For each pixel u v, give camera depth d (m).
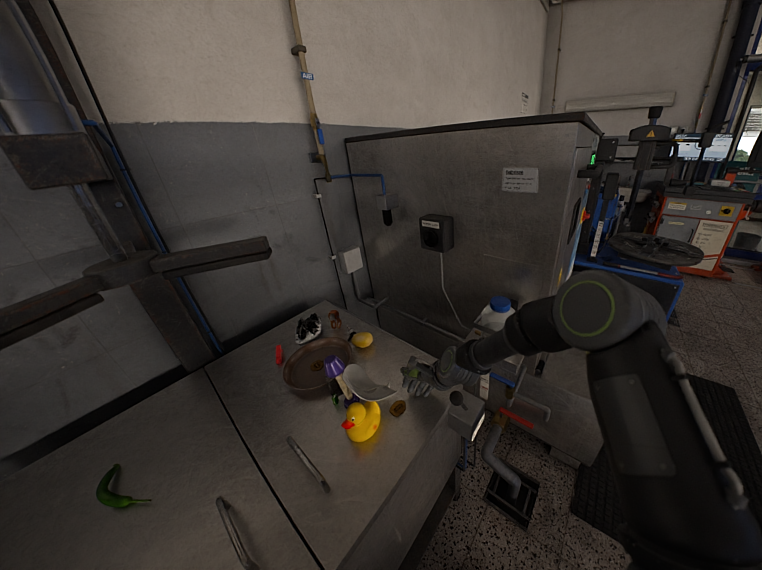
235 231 0.833
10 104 0.219
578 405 0.893
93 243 0.563
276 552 0.366
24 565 0.335
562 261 0.895
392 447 0.519
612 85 2.949
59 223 0.509
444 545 0.854
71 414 0.573
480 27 1.810
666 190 2.383
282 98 0.859
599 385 0.214
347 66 1.033
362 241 1.327
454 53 1.622
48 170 0.237
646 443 0.170
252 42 0.744
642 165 1.634
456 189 0.852
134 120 0.577
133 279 0.326
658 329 0.217
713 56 2.347
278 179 0.914
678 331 1.804
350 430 0.523
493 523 0.906
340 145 1.096
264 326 0.985
